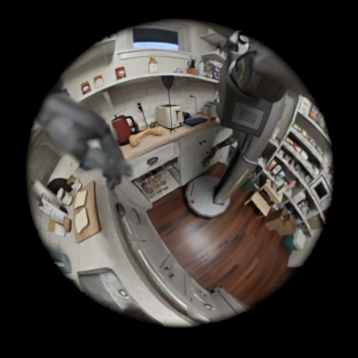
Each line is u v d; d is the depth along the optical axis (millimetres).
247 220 960
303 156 341
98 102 391
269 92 68
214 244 835
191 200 983
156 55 319
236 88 141
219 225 987
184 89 746
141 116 739
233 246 771
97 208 290
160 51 292
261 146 326
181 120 697
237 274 485
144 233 563
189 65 471
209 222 1029
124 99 524
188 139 756
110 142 89
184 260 734
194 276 578
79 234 174
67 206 261
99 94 329
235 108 210
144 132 635
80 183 350
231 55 74
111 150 94
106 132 78
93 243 185
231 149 1522
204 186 1092
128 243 287
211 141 1004
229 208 1120
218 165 1652
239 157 486
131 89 492
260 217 938
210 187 1078
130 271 150
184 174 1115
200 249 814
